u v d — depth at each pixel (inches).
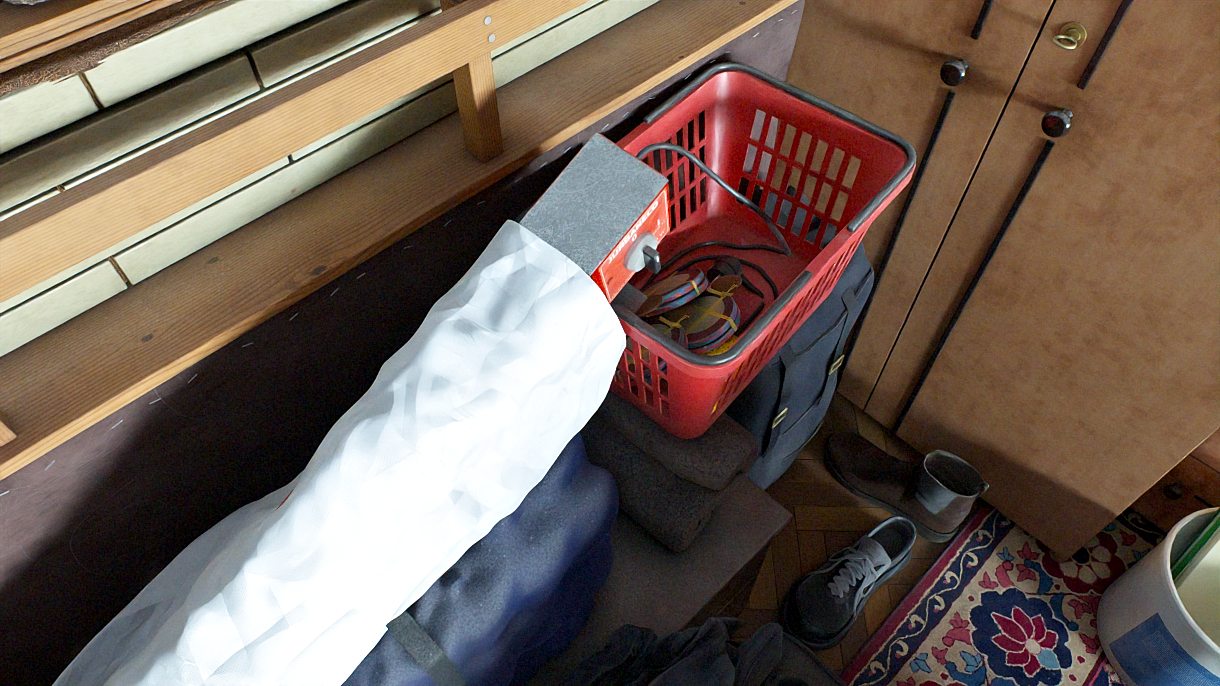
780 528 43.81
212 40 27.67
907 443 66.81
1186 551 53.90
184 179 24.93
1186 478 55.99
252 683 25.69
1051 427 52.61
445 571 31.59
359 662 29.74
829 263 34.65
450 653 30.07
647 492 40.77
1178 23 34.76
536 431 30.54
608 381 33.46
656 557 42.73
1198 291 40.62
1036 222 45.07
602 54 40.36
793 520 62.71
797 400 52.03
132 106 27.05
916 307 55.40
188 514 34.51
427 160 35.57
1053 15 38.29
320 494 25.91
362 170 35.17
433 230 34.90
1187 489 56.44
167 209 25.11
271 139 26.24
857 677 55.52
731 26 41.87
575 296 28.31
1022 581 59.60
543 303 27.90
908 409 61.87
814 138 41.35
